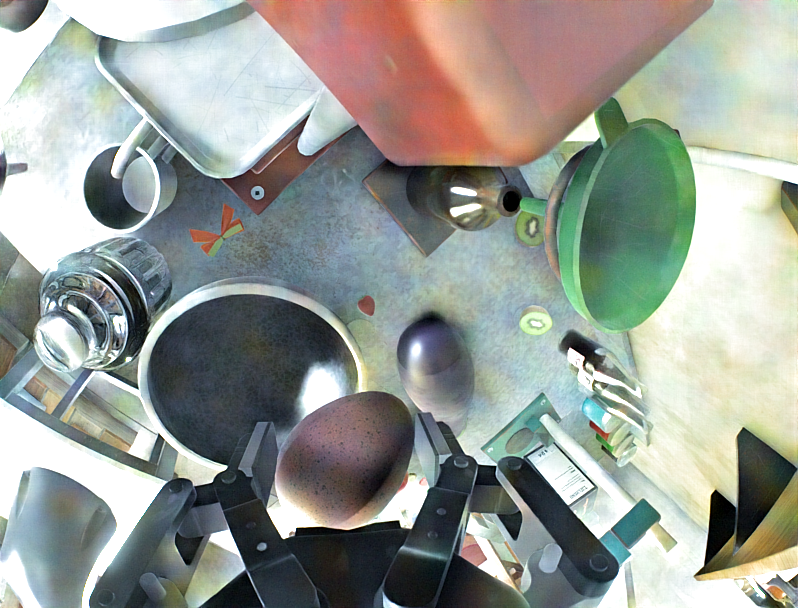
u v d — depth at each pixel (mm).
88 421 1083
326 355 447
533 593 66
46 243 295
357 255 441
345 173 394
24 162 246
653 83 197
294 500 128
